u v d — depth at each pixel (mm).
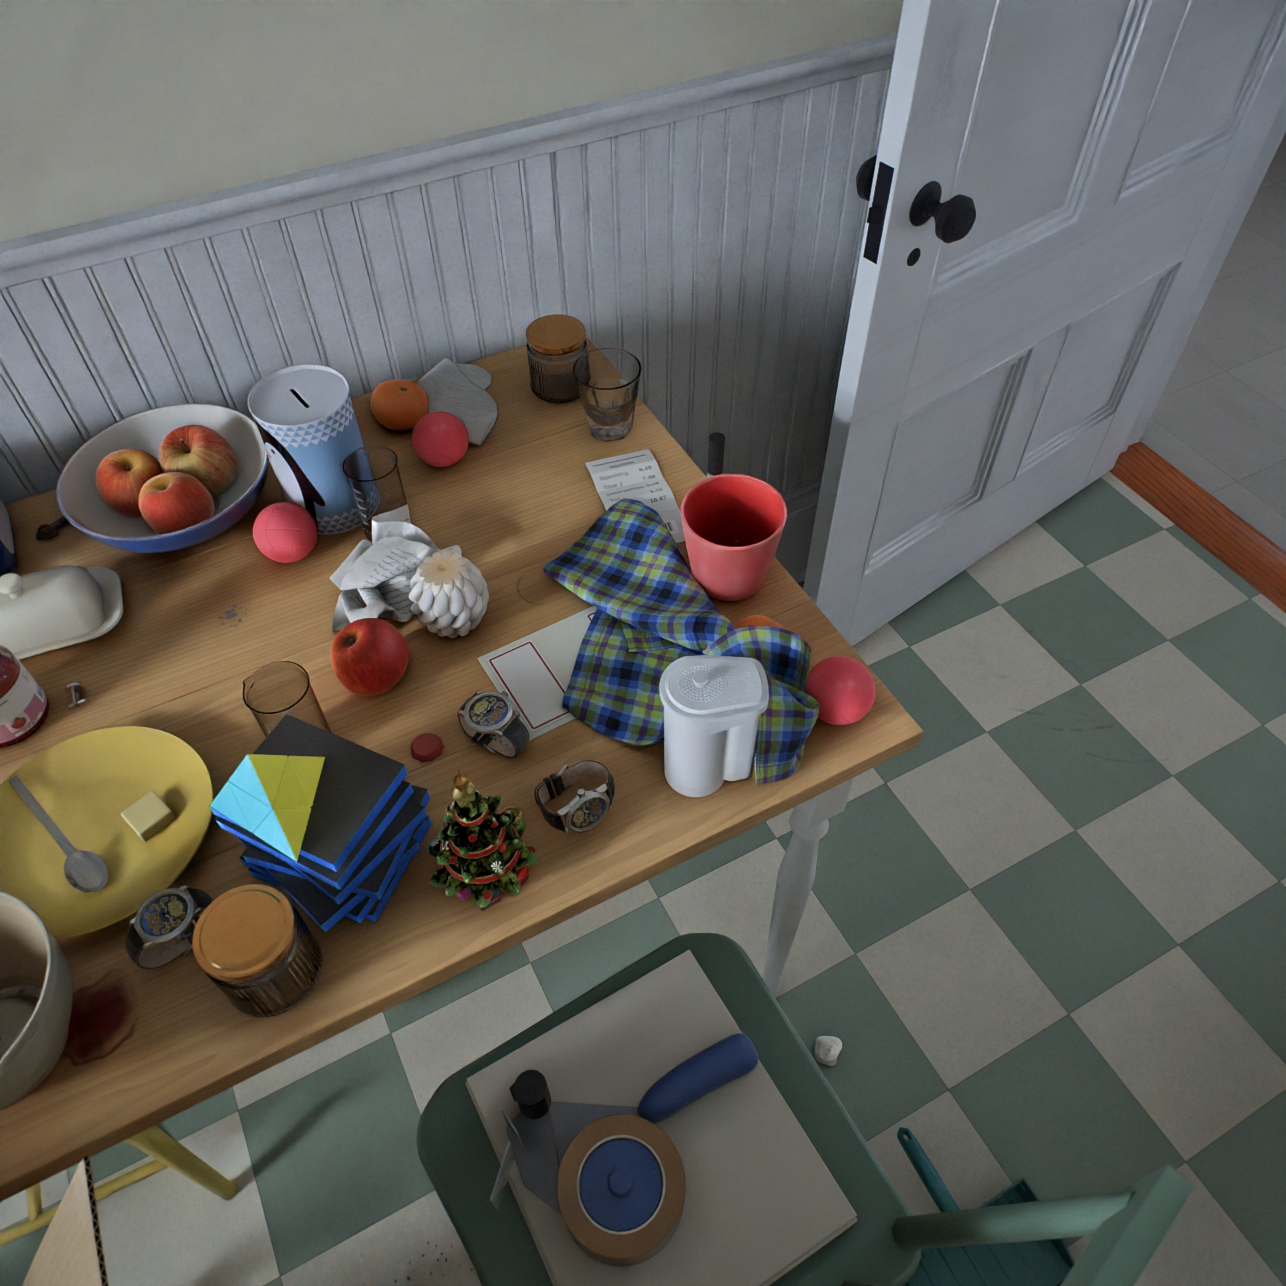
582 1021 1047
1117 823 1716
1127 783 1766
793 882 1201
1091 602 2035
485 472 1179
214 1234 1337
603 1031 1040
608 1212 887
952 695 1890
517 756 928
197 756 909
